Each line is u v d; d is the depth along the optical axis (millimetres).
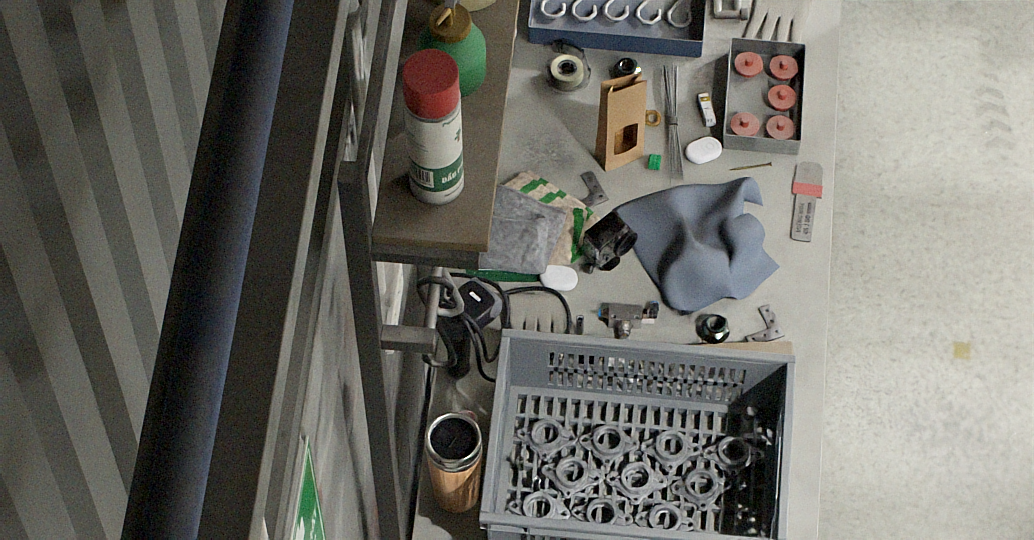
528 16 3895
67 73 1912
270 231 1858
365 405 2983
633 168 3758
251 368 1802
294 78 1924
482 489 3325
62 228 1905
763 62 3848
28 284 1792
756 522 3476
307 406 2690
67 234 1915
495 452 3350
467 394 3575
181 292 1833
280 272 1841
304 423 2680
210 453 1660
